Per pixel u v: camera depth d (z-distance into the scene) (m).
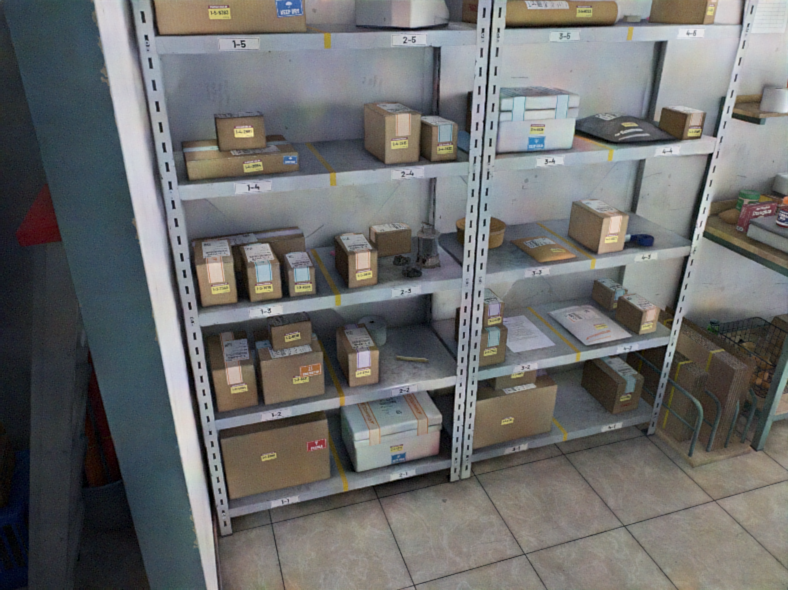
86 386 1.679
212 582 1.709
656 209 2.683
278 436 2.129
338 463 2.352
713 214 2.759
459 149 2.029
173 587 1.440
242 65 1.929
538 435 2.500
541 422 2.481
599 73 2.319
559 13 1.791
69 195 1.010
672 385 2.592
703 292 2.993
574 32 1.784
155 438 1.254
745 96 2.539
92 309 1.102
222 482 2.084
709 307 3.051
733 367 2.386
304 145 2.037
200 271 1.793
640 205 2.647
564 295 2.732
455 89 2.174
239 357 2.005
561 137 1.966
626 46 2.306
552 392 2.428
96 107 0.967
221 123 1.701
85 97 0.957
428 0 1.697
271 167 1.729
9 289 2.002
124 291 1.105
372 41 1.623
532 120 1.914
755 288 3.095
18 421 2.204
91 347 1.131
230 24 1.538
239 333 2.145
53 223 1.275
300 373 2.033
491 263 2.134
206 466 2.383
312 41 1.578
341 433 2.509
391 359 2.296
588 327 2.443
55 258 1.287
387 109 1.840
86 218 1.033
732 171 2.723
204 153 1.716
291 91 2.008
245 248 1.943
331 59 2.003
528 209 2.481
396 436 2.281
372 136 1.901
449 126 1.822
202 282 1.809
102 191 1.022
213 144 1.814
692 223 2.756
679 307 2.397
